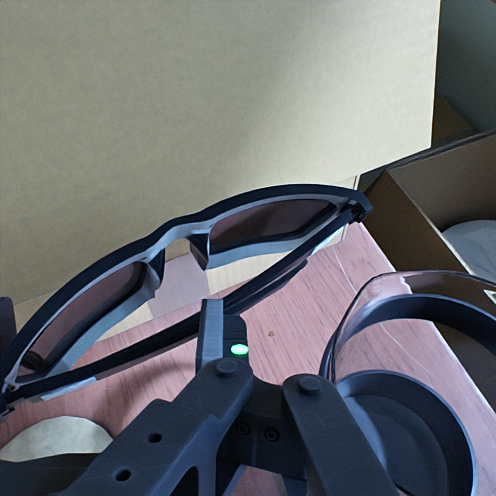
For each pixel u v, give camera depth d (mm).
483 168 772
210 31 189
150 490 73
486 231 845
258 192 169
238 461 111
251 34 195
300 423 96
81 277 145
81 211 205
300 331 379
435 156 688
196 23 185
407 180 709
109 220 212
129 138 197
